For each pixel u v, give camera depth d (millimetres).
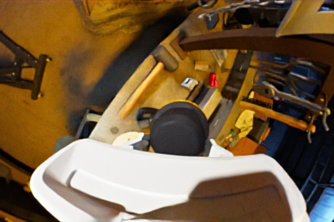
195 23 417
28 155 694
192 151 100
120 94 395
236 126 1060
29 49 470
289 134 4123
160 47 356
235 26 421
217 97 494
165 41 395
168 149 106
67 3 505
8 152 463
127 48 1003
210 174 61
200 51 488
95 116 963
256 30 155
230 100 613
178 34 406
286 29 79
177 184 54
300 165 1843
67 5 516
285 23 71
